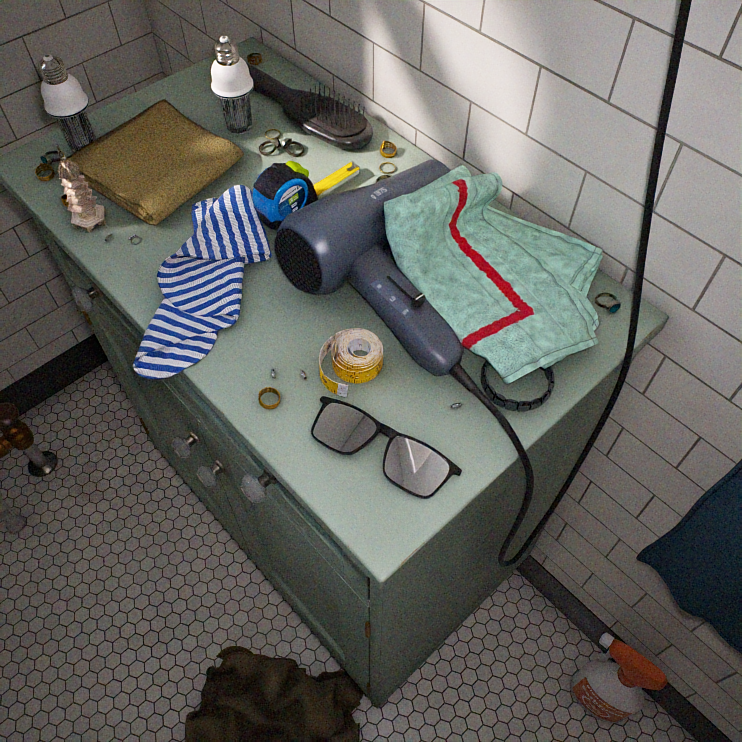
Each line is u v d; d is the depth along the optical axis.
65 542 1.421
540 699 1.255
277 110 0.889
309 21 0.879
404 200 0.665
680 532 0.764
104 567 1.392
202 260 0.728
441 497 0.591
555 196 0.734
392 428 0.611
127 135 0.827
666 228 0.652
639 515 0.956
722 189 0.587
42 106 1.183
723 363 0.693
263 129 0.867
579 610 1.272
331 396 0.647
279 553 1.025
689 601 0.802
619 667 1.102
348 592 0.755
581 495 1.040
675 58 0.475
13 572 1.386
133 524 1.442
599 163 0.667
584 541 1.114
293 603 1.177
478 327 0.657
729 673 1.014
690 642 1.047
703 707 1.133
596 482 0.989
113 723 1.234
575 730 1.227
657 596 1.042
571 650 1.302
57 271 1.414
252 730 1.185
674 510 0.890
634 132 0.619
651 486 0.898
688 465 0.820
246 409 0.640
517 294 0.676
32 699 1.256
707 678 1.070
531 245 0.730
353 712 1.244
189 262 0.725
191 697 1.258
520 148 0.733
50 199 0.797
